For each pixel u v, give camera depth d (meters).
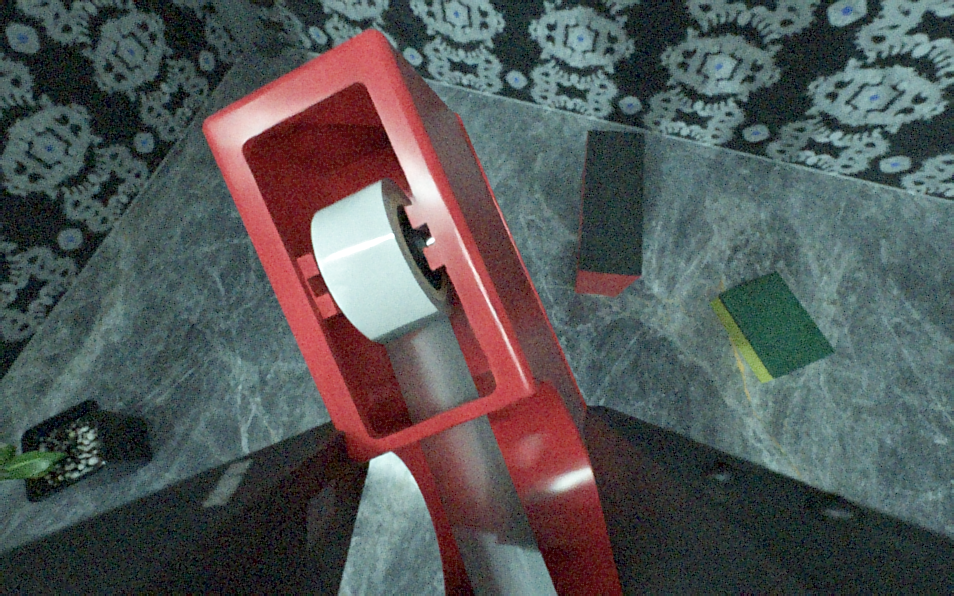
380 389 0.131
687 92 0.511
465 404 0.100
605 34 0.482
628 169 0.464
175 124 0.616
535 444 0.133
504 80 0.591
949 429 0.434
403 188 0.155
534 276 0.520
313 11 0.599
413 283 0.099
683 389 0.463
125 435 0.448
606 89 0.547
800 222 0.524
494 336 0.098
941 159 0.477
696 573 0.060
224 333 0.518
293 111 0.100
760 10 0.408
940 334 0.467
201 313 0.529
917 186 0.517
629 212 0.447
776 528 0.051
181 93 0.611
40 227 0.501
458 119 0.174
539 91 0.587
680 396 0.461
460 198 0.105
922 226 0.513
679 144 0.576
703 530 0.058
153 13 0.546
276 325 0.518
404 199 0.121
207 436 0.476
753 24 0.421
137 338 0.523
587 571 0.113
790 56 0.435
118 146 0.554
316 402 0.482
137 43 0.539
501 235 0.151
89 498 0.460
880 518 0.052
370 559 0.423
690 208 0.540
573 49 0.512
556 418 0.130
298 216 0.127
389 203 0.104
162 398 0.494
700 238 0.525
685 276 0.509
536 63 0.548
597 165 0.468
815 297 0.490
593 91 0.556
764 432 0.443
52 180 0.499
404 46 0.599
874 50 0.405
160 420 0.485
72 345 0.525
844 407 0.447
